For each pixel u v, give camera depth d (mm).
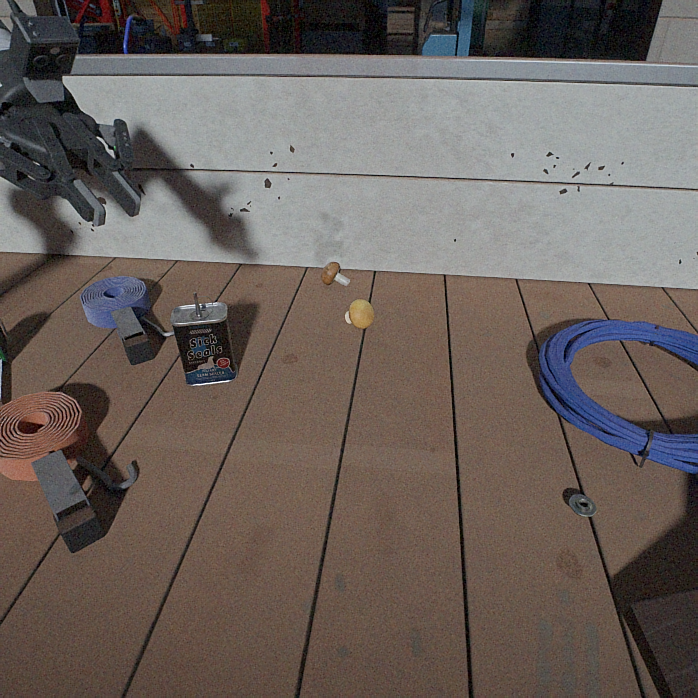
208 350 676
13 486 562
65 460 543
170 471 582
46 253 1062
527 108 791
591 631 433
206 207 956
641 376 729
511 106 792
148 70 821
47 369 740
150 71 822
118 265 1026
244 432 634
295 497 552
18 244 1056
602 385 709
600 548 502
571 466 587
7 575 474
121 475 576
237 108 844
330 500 549
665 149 800
